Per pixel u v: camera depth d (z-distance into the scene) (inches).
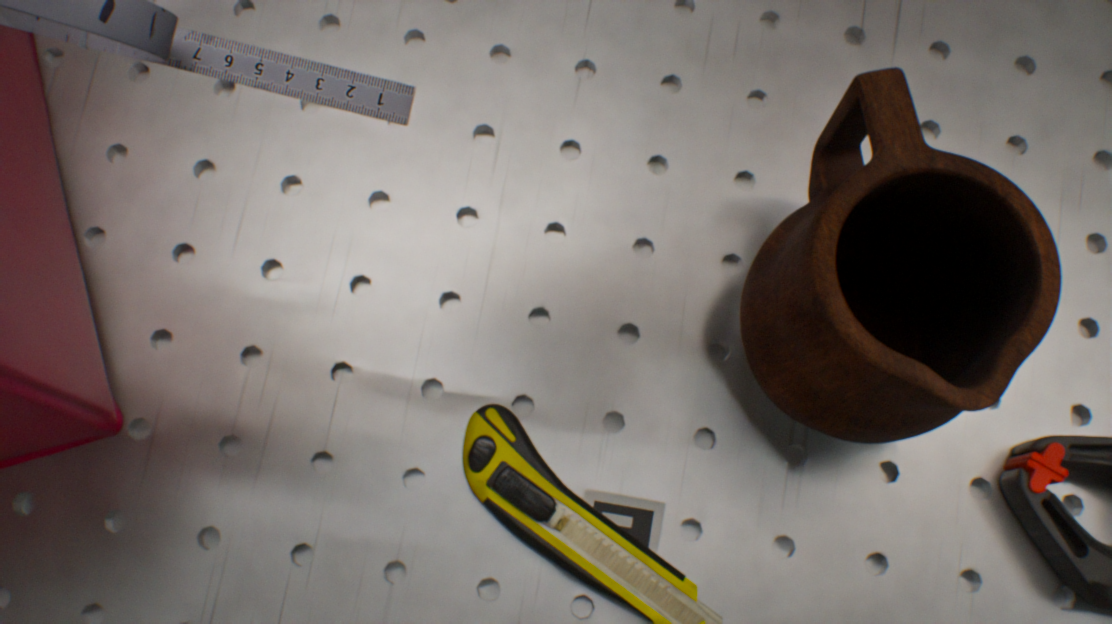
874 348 20.53
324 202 28.14
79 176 28.16
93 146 28.31
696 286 27.90
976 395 20.35
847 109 22.94
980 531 26.90
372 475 26.89
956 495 27.05
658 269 27.97
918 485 27.08
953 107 28.91
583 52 29.01
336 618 26.26
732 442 27.19
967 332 25.38
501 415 26.51
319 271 27.81
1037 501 25.82
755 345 24.48
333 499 26.77
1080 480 27.17
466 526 26.71
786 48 29.13
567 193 28.30
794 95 28.89
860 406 22.63
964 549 26.81
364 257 27.89
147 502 26.68
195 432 27.01
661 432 27.21
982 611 26.55
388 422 27.14
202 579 26.37
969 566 26.74
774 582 26.59
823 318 21.00
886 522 26.90
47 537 26.49
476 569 26.52
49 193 26.17
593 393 27.36
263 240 27.93
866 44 29.19
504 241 28.03
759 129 28.70
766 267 24.35
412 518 26.72
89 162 28.23
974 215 22.73
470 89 28.77
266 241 27.93
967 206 22.61
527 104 28.72
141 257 27.80
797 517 26.88
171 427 27.02
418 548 26.59
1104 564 25.50
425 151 28.44
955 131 28.79
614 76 28.90
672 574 25.90
